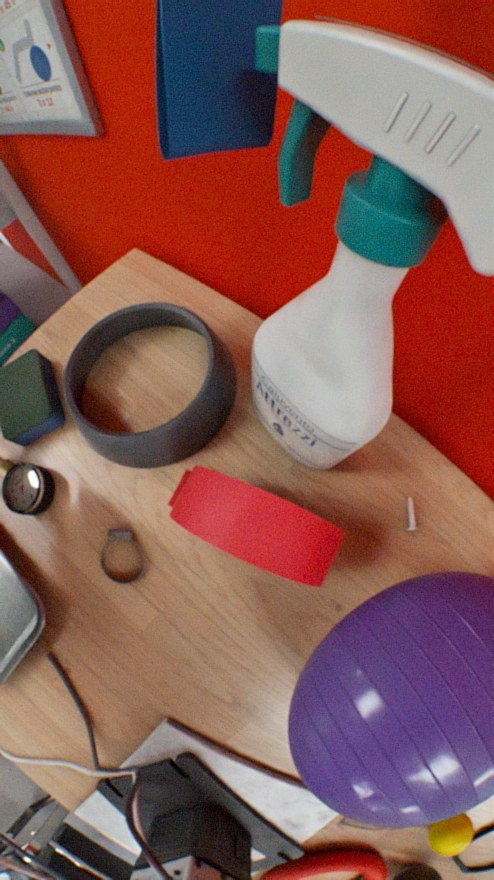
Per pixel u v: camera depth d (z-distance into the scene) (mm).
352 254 84
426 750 86
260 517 153
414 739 91
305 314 125
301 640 237
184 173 203
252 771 193
